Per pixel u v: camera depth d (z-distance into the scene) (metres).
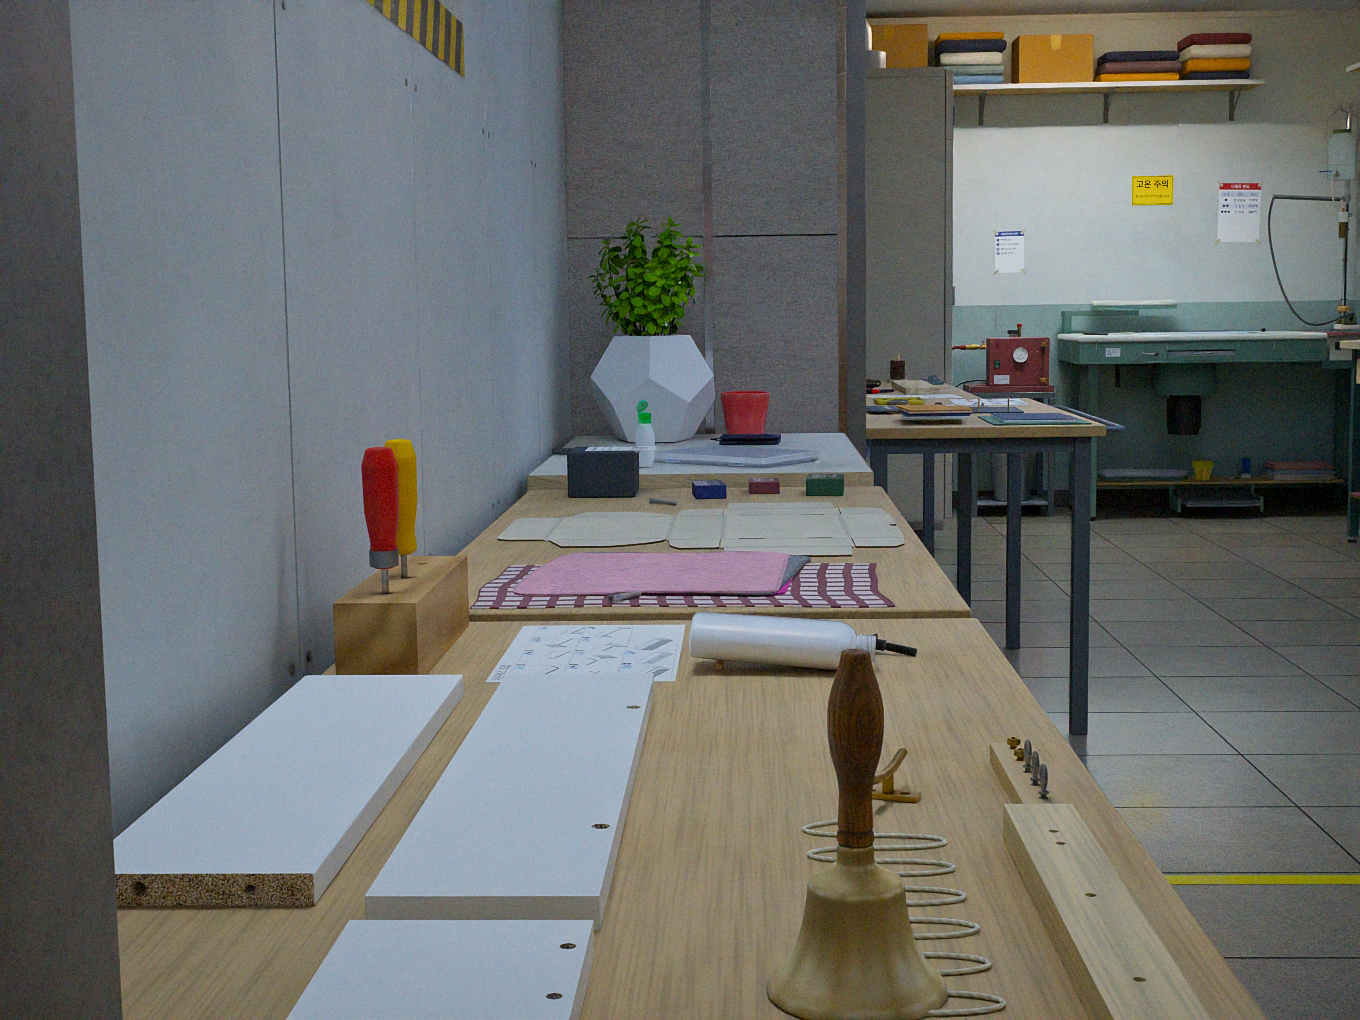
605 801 1.069
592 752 1.185
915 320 7.521
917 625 1.724
